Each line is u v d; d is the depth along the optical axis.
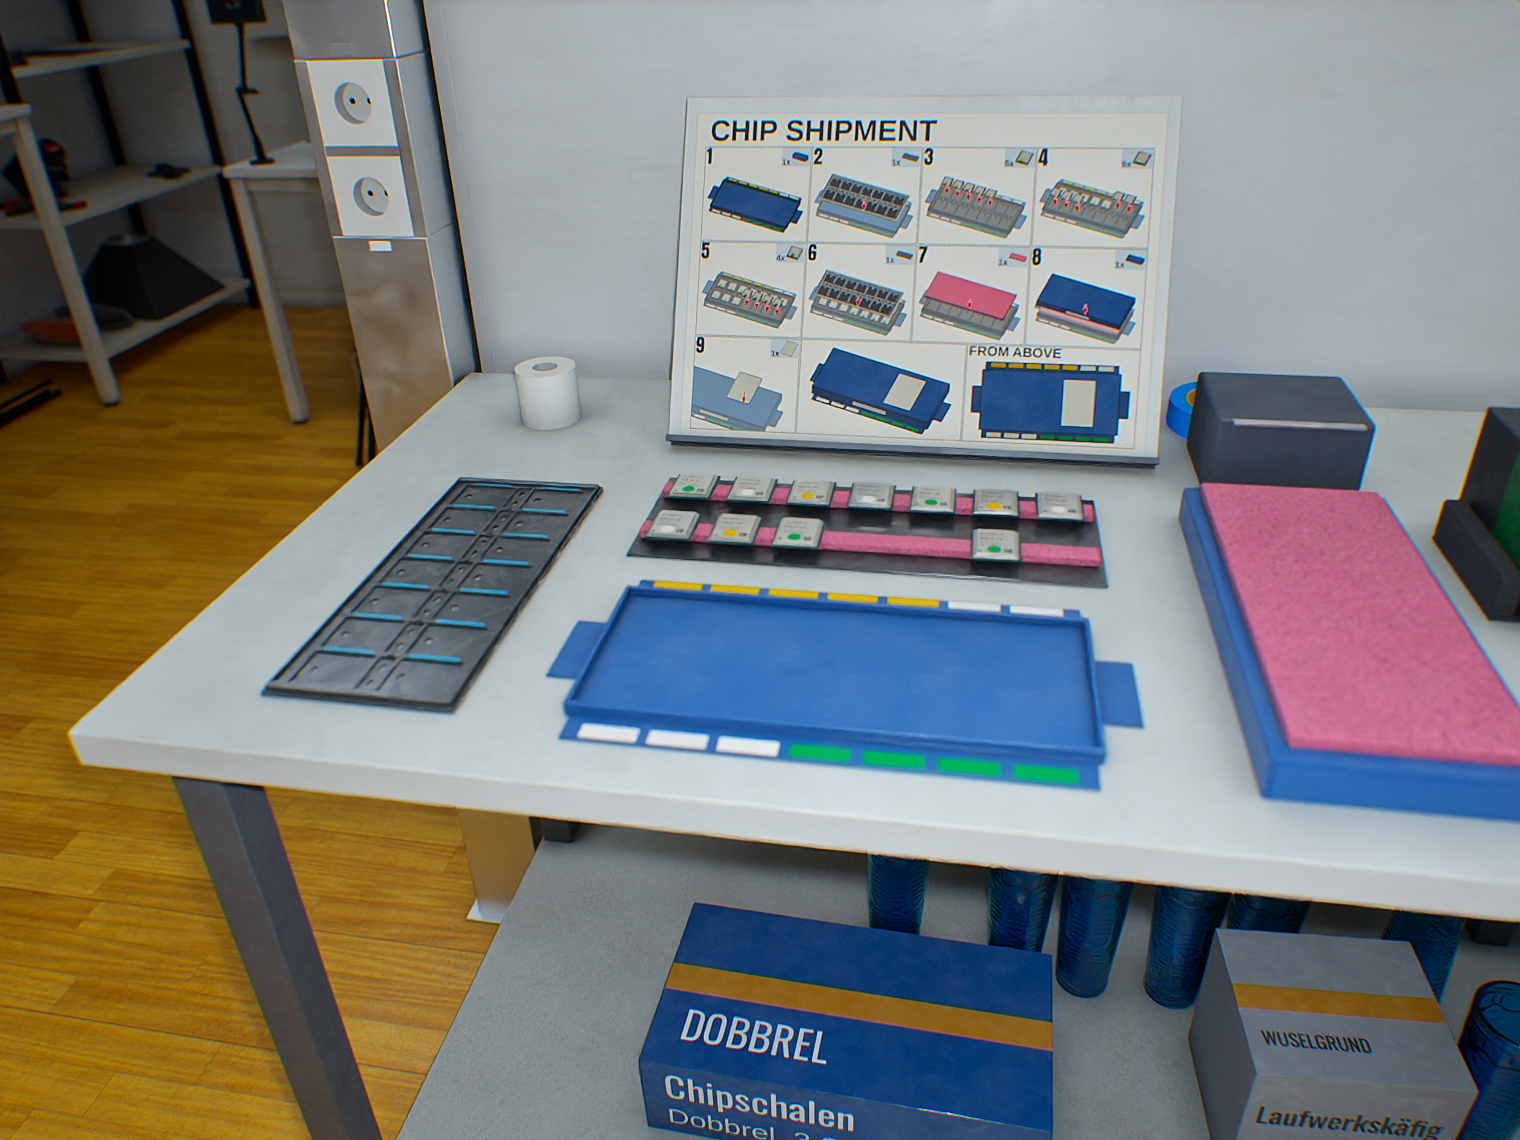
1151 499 0.941
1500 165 1.000
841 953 1.209
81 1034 1.508
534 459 1.049
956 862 1.537
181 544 2.724
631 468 1.025
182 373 3.795
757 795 0.639
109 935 1.658
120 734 0.705
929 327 1.010
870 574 0.849
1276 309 1.098
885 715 0.693
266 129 4.104
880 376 1.019
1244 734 0.666
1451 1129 1.002
